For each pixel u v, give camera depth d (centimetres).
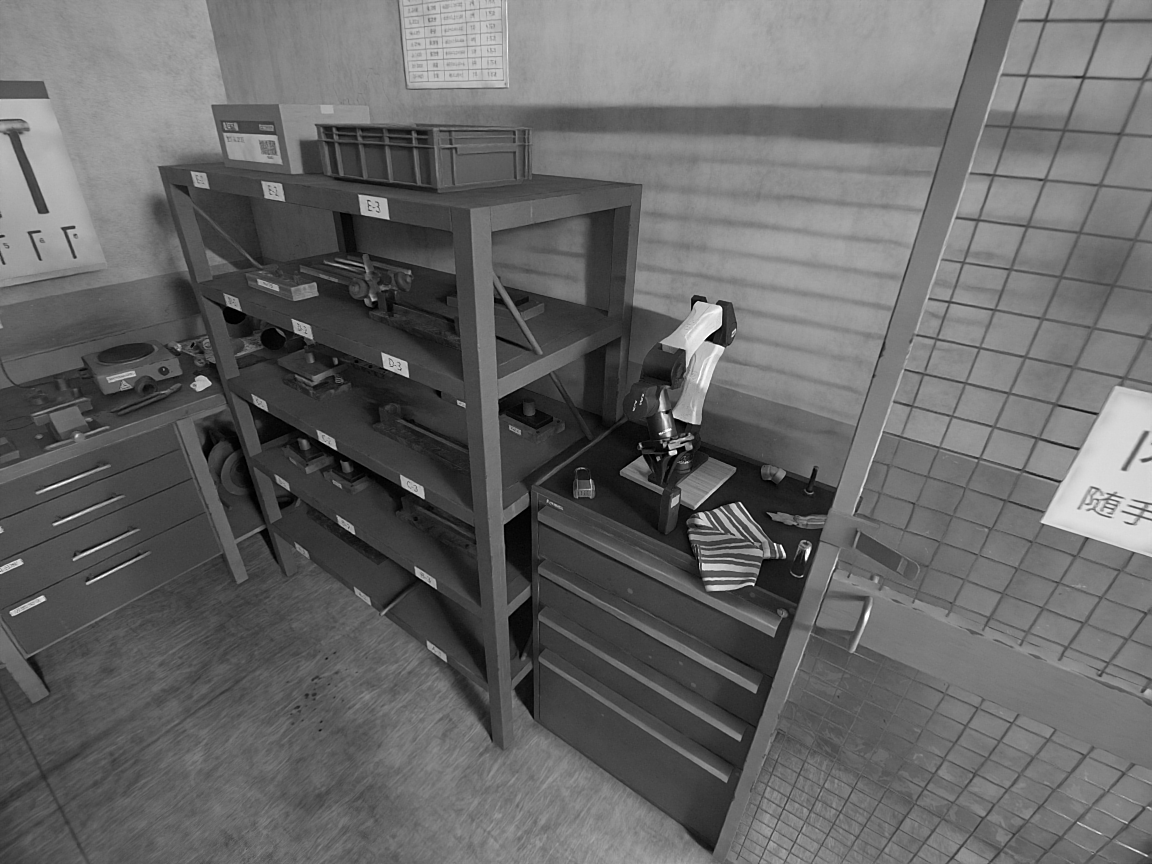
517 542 169.4
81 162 197.7
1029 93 90.4
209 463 242.4
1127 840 128.3
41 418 156.1
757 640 112.8
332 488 190.6
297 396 180.4
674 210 135.5
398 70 169.0
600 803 161.9
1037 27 86.6
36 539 168.8
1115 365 97.5
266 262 262.6
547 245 162.1
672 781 150.8
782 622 107.2
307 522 223.3
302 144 139.2
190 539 209.8
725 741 131.1
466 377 112.6
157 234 224.7
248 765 167.6
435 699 189.8
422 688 193.3
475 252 98.6
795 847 152.4
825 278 121.3
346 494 187.9
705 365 130.1
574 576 139.3
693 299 125.9
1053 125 90.2
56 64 183.6
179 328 240.7
